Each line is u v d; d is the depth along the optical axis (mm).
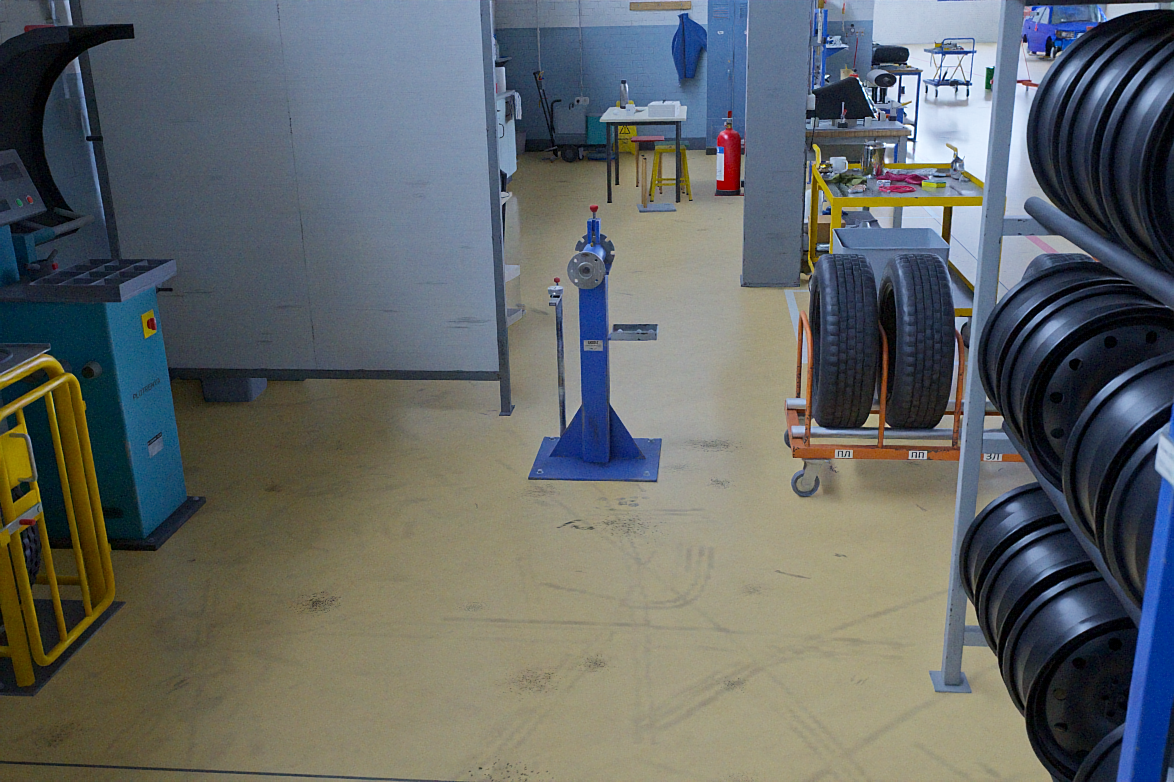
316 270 4762
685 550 3613
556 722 2758
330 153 4594
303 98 4533
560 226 9043
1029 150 2179
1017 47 2363
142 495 3696
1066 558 2363
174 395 5209
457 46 4407
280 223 4711
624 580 3433
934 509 3864
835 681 2899
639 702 2830
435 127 4517
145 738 2737
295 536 3773
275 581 3477
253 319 4862
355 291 4774
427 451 4476
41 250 4360
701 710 2792
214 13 4460
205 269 4810
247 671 3004
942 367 3707
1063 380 2169
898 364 3750
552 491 4078
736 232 8641
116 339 3524
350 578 3484
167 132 4634
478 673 2969
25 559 3057
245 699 2882
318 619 3253
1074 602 2189
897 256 3918
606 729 2727
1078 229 2151
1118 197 1759
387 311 4789
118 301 3419
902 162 7018
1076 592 2210
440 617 3248
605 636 3130
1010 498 2639
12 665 3046
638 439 4516
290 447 4551
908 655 3007
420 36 4409
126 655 3094
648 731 2716
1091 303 2228
